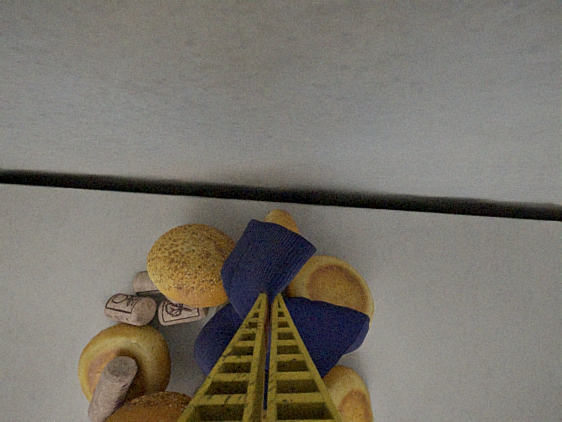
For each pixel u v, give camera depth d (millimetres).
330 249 226
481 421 214
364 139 112
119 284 224
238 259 164
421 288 223
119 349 181
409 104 81
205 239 184
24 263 226
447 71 64
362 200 301
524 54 56
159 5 50
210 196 367
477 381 216
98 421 165
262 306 124
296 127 104
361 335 170
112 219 229
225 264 169
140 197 230
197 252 172
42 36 61
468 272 224
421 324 220
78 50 66
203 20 53
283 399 71
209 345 172
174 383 217
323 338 153
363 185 213
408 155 129
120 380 164
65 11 53
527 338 219
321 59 63
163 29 56
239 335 101
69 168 228
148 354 185
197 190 313
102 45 63
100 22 56
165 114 101
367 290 195
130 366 174
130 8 51
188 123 108
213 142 130
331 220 228
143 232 228
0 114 112
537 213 308
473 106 79
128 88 83
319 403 70
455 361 218
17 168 246
